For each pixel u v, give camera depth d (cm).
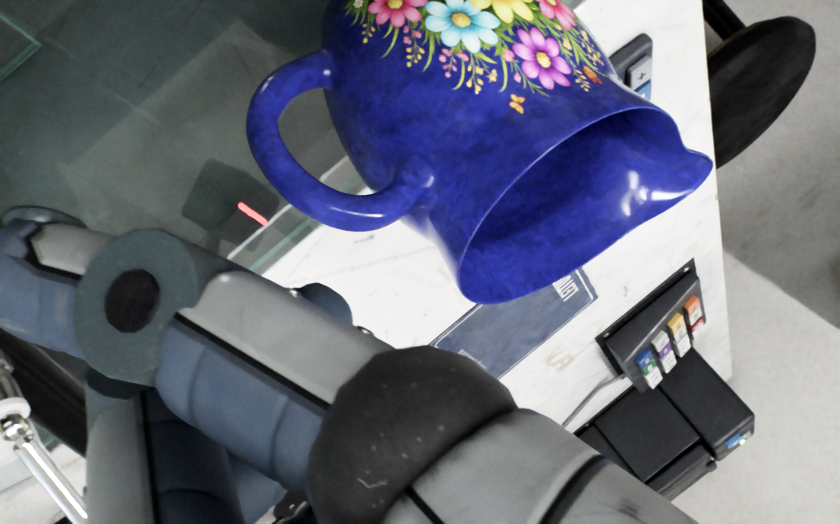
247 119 30.1
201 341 9.3
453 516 7.4
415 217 31.9
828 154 158.7
